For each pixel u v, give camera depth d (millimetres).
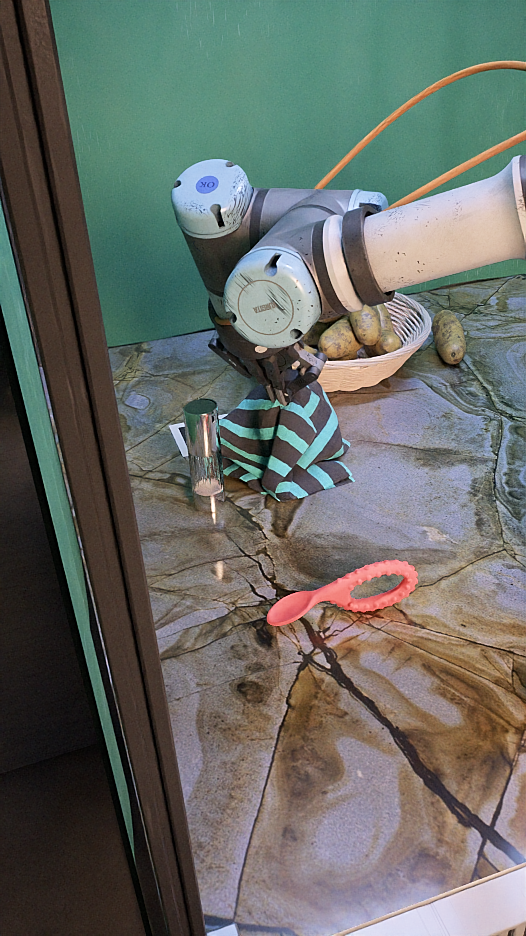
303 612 691
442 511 831
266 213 617
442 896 512
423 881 517
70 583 416
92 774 1646
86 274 233
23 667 1532
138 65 1000
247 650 686
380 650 679
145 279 1145
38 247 225
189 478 899
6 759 1643
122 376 1108
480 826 546
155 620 720
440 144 1183
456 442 936
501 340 1148
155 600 741
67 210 222
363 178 1172
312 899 511
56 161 215
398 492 861
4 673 1524
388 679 653
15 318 368
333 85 1097
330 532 811
